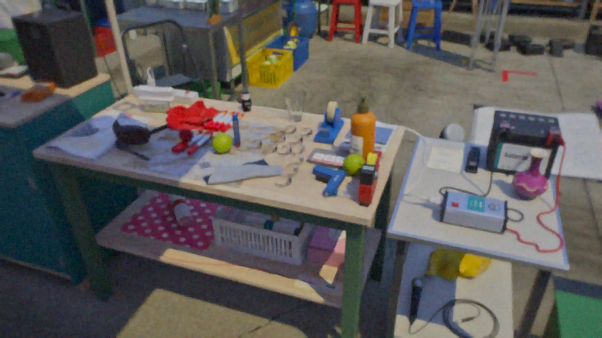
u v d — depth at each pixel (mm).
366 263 1766
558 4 5842
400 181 2793
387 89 4035
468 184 1462
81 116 1871
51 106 1722
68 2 4949
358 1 5018
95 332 1877
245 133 1709
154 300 2017
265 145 1629
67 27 1774
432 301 1667
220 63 3803
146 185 1567
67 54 1800
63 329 1892
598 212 2510
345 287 1470
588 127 3258
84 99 1871
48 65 1840
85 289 2062
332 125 1704
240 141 1613
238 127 1580
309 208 1323
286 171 1485
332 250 1721
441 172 1524
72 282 2115
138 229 1957
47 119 1719
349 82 4188
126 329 1887
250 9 4011
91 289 2077
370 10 4994
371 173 1260
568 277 2103
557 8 6470
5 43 3958
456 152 1632
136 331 1878
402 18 5266
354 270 1420
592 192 2670
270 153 1585
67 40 1786
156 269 2179
